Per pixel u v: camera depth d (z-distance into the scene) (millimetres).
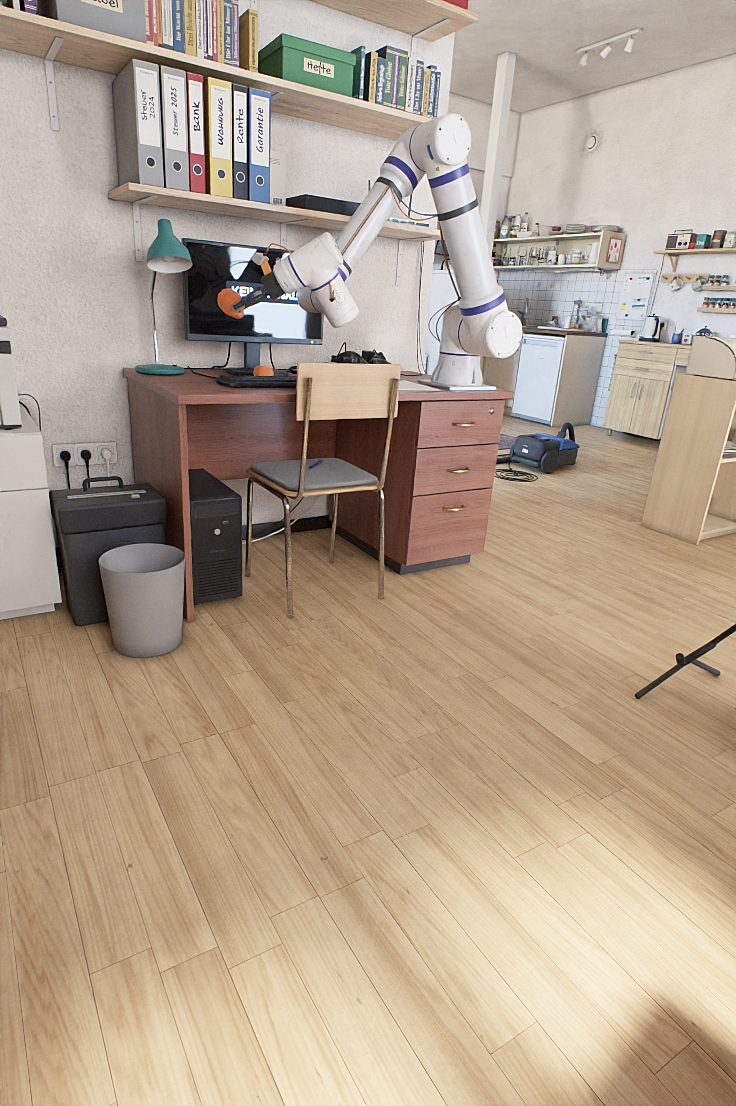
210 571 2200
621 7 4503
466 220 2043
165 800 1370
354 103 2212
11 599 1993
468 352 2377
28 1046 911
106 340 2332
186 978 1017
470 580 2613
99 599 2042
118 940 1068
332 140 2506
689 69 5433
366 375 2022
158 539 2071
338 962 1058
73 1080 876
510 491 3988
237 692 1762
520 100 6580
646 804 1456
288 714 1684
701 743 1685
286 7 2268
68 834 1268
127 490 2086
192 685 1779
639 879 1258
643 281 6037
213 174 2060
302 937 1095
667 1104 896
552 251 6529
